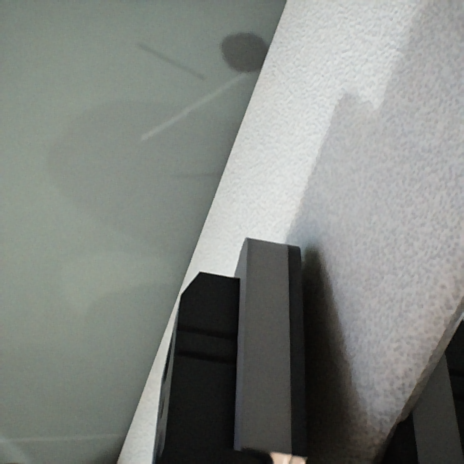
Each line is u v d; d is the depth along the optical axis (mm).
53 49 169
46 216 186
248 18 170
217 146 183
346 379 116
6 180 181
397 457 107
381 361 108
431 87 109
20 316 198
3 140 177
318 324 127
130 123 178
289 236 143
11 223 186
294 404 108
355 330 116
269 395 108
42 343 202
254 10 170
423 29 114
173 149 182
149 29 169
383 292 111
